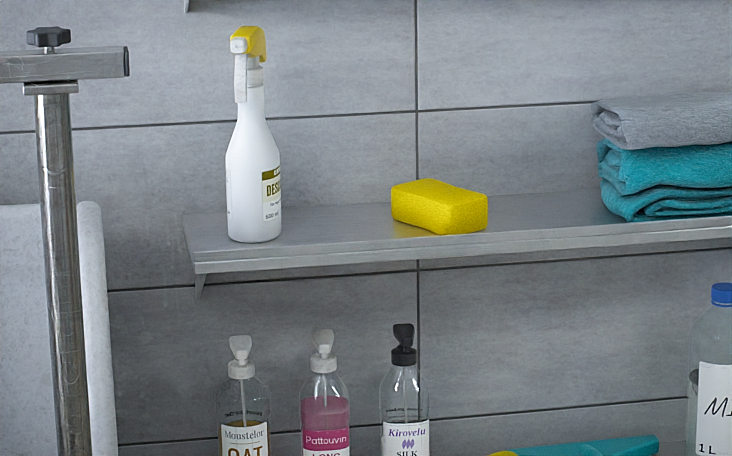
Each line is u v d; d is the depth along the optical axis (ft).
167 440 6.971
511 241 6.404
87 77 5.037
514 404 7.233
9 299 6.338
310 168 6.817
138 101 6.621
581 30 6.900
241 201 6.357
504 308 7.120
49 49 5.021
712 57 7.036
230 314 6.896
